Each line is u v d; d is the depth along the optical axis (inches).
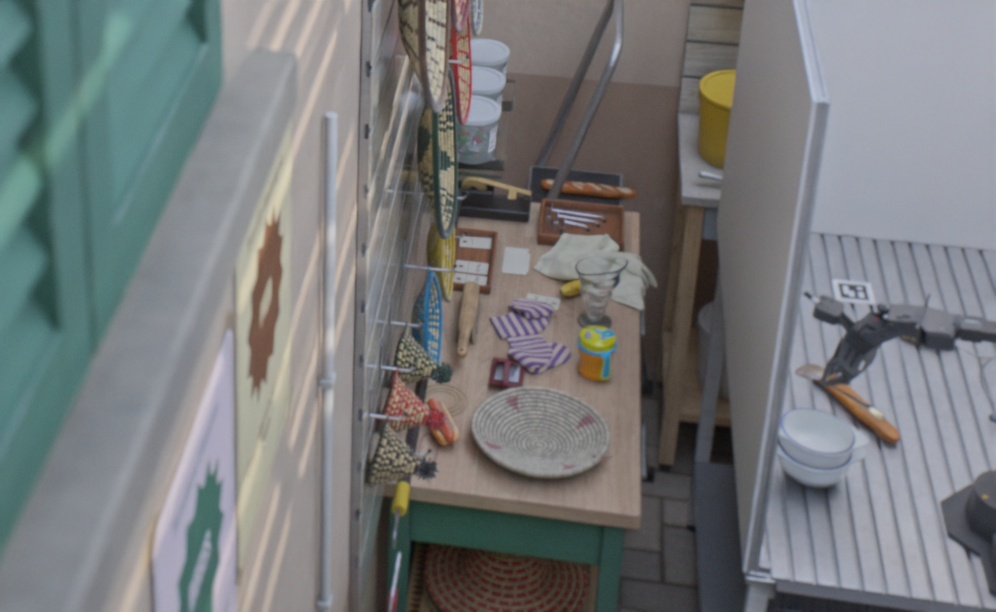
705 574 155.98
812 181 106.07
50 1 33.36
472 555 145.72
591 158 186.88
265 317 72.60
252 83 51.08
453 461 133.39
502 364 144.11
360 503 113.42
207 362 61.51
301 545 91.10
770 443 114.81
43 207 34.76
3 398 33.51
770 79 126.50
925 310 119.68
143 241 42.50
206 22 48.04
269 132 48.95
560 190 168.08
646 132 184.21
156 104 44.30
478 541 133.30
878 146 153.76
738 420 129.53
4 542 33.20
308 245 84.62
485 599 143.32
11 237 34.34
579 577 146.33
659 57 180.18
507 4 181.10
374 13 98.05
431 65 108.40
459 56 143.42
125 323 40.14
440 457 133.82
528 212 164.06
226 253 43.94
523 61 183.52
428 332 133.90
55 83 34.11
